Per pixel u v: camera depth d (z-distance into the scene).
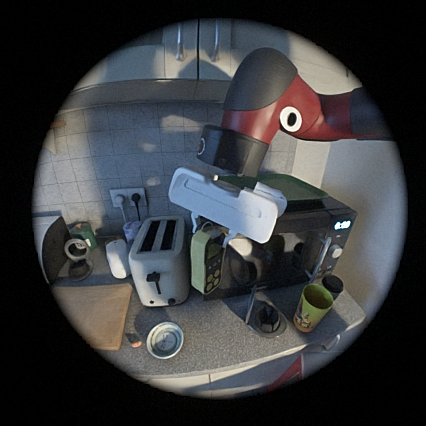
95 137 0.604
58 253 0.580
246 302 0.514
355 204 0.705
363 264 0.667
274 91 0.190
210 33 0.296
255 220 0.268
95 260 0.651
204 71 0.331
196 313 0.478
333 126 0.244
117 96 0.459
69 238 0.666
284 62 0.181
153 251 0.445
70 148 0.597
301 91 0.211
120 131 0.616
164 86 0.389
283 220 0.417
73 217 0.724
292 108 0.215
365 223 0.658
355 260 0.711
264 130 0.217
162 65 0.311
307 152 0.817
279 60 0.179
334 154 0.801
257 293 0.544
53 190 0.649
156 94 0.482
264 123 0.211
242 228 0.279
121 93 0.425
